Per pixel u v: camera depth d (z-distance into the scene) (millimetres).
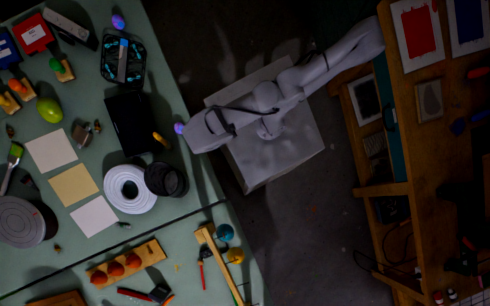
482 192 1013
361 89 1417
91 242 929
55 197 852
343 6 1057
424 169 1127
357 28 532
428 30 908
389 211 1710
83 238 919
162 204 920
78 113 772
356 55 588
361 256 2058
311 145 955
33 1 1178
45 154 797
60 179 833
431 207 1202
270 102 615
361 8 975
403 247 1861
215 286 1119
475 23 917
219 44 1397
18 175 807
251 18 1370
